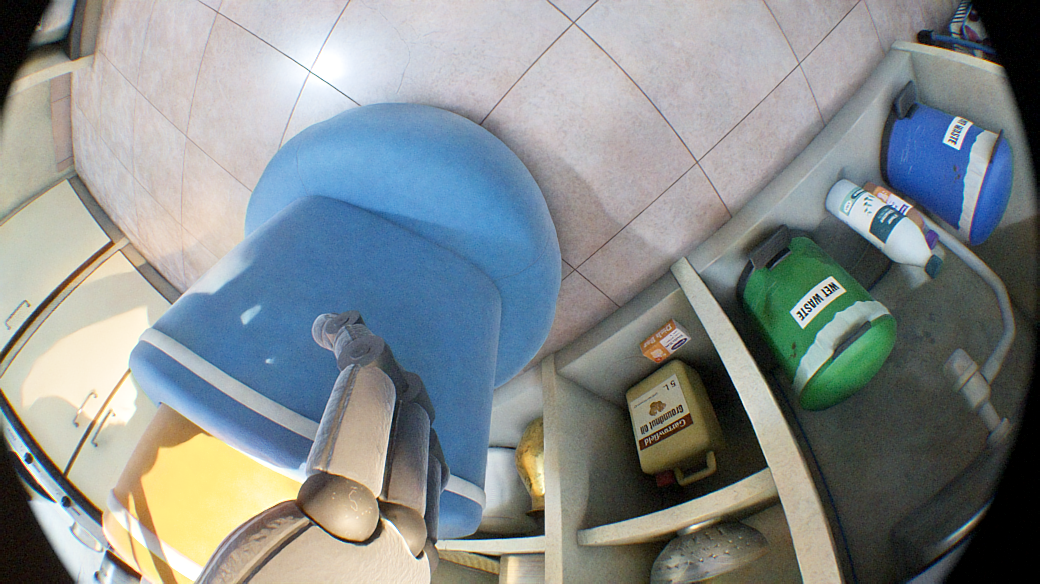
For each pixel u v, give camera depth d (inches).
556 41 14.00
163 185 18.54
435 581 26.45
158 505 2.60
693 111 15.51
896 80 7.87
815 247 14.90
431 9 12.95
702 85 14.44
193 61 12.28
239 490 4.39
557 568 13.30
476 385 9.97
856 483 11.82
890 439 10.93
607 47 13.94
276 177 12.03
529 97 16.05
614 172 18.43
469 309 12.09
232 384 5.11
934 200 7.36
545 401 25.06
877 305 9.39
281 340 6.80
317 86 15.29
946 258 10.39
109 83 9.95
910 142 8.24
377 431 2.48
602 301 24.67
